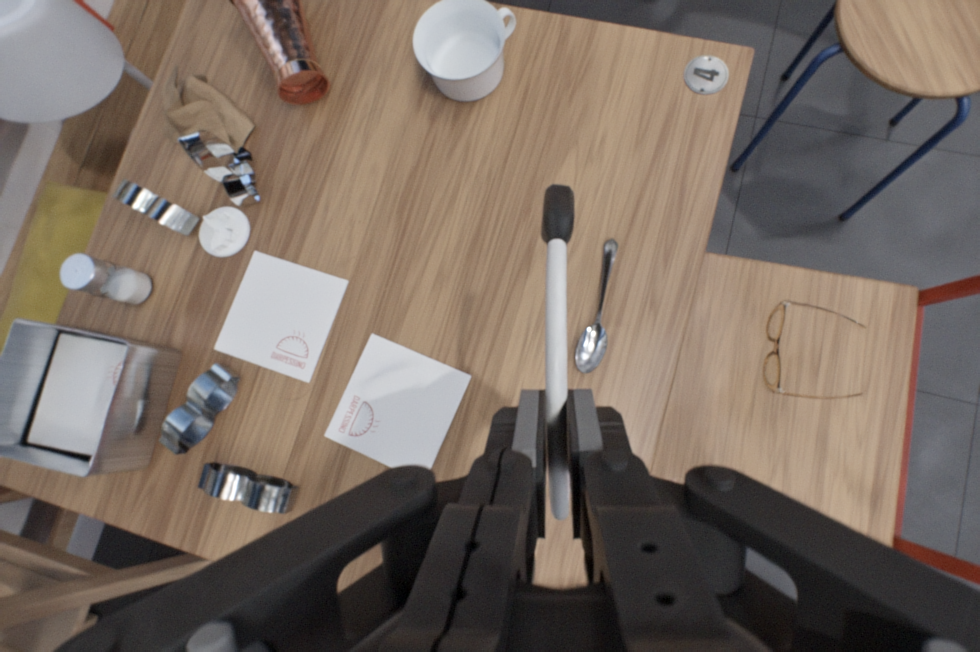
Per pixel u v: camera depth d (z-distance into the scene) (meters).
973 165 1.263
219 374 0.552
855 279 0.801
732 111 0.572
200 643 0.065
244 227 0.603
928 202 1.259
